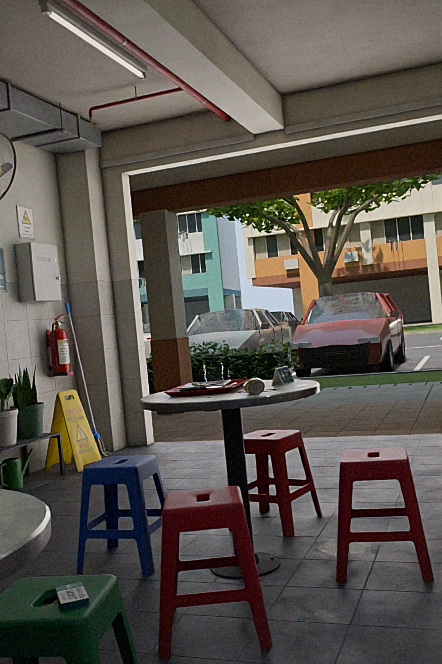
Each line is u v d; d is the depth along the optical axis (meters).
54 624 1.436
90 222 6.061
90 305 6.099
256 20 4.210
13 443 4.858
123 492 4.503
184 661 2.149
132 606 2.618
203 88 4.533
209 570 2.926
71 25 3.907
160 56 3.935
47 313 5.838
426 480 4.087
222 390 2.810
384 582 2.623
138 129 6.148
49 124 5.245
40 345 5.707
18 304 5.476
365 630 2.244
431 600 2.424
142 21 3.468
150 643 2.294
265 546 3.168
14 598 1.580
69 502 4.366
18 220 5.554
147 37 3.663
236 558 2.516
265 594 2.614
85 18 3.720
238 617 2.433
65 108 5.496
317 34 4.505
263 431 3.619
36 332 5.670
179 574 2.911
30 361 5.562
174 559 2.207
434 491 3.831
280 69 5.077
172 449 5.933
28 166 5.755
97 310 6.077
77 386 6.180
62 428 5.546
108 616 1.559
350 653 2.102
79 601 1.492
